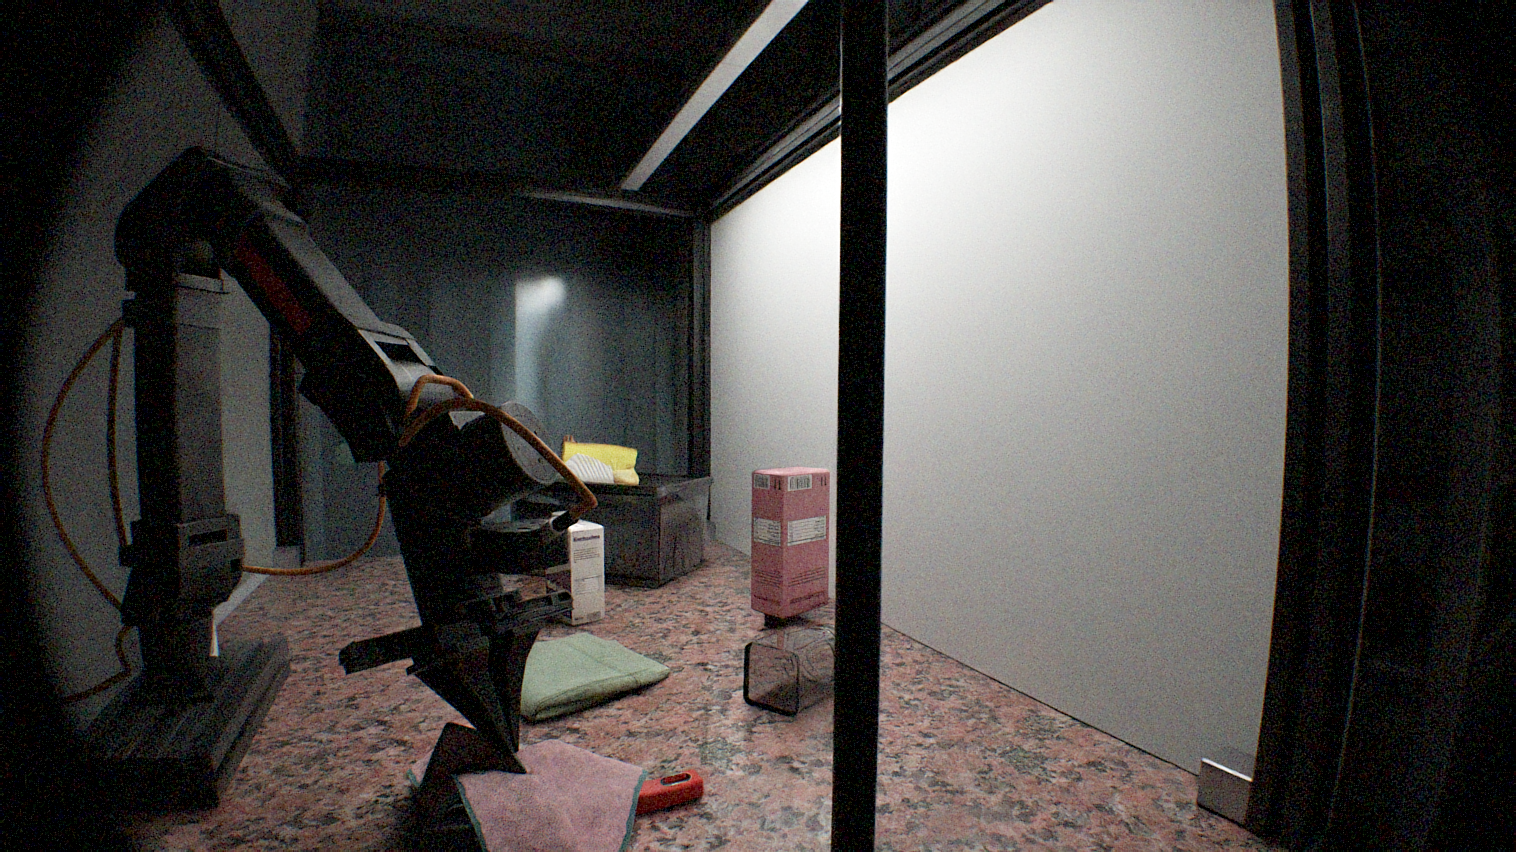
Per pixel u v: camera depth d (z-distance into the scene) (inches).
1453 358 15.43
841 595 10.07
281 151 37.62
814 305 40.31
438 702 24.18
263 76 52.28
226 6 49.99
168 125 49.04
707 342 56.37
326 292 17.58
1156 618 20.69
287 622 32.09
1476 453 14.96
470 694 17.00
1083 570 23.28
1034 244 24.98
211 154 17.21
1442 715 15.41
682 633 32.71
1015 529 26.17
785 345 43.91
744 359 50.11
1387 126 27.81
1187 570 19.75
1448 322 26.26
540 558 15.63
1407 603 17.82
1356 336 14.29
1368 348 14.68
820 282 39.61
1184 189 19.44
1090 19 22.03
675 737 22.25
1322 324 15.10
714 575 44.08
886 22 9.64
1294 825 15.12
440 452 16.96
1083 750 21.21
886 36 9.65
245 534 54.21
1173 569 20.17
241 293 53.06
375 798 17.64
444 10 58.53
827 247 38.80
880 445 9.94
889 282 33.39
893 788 19.24
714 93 36.15
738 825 17.39
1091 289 22.74
